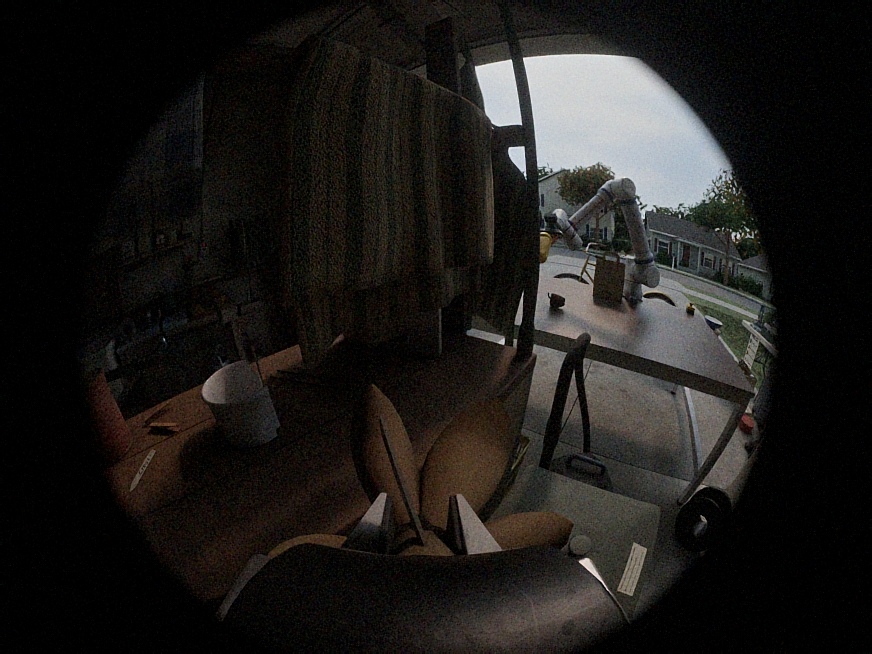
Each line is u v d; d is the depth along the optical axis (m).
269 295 2.063
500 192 0.574
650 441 1.207
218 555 0.138
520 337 0.520
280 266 0.185
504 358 0.527
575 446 1.329
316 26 0.576
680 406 1.417
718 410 1.206
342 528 0.210
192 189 0.130
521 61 0.288
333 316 0.311
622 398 1.667
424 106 0.242
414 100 0.230
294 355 0.560
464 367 0.501
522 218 0.564
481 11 0.454
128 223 0.095
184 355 0.778
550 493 0.484
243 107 1.268
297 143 0.158
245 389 0.375
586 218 1.435
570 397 1.770
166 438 0.270
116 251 0.867
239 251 1.626
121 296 1.002
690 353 0.776
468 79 0.432
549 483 0.517
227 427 0.277
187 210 0.133
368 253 0.243
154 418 0.298
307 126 0.157
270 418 0.311
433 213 0.302
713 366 0.649
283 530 0.194
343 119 0.174
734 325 3.018
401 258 0.297
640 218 1.222
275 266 2.038
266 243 1.675
